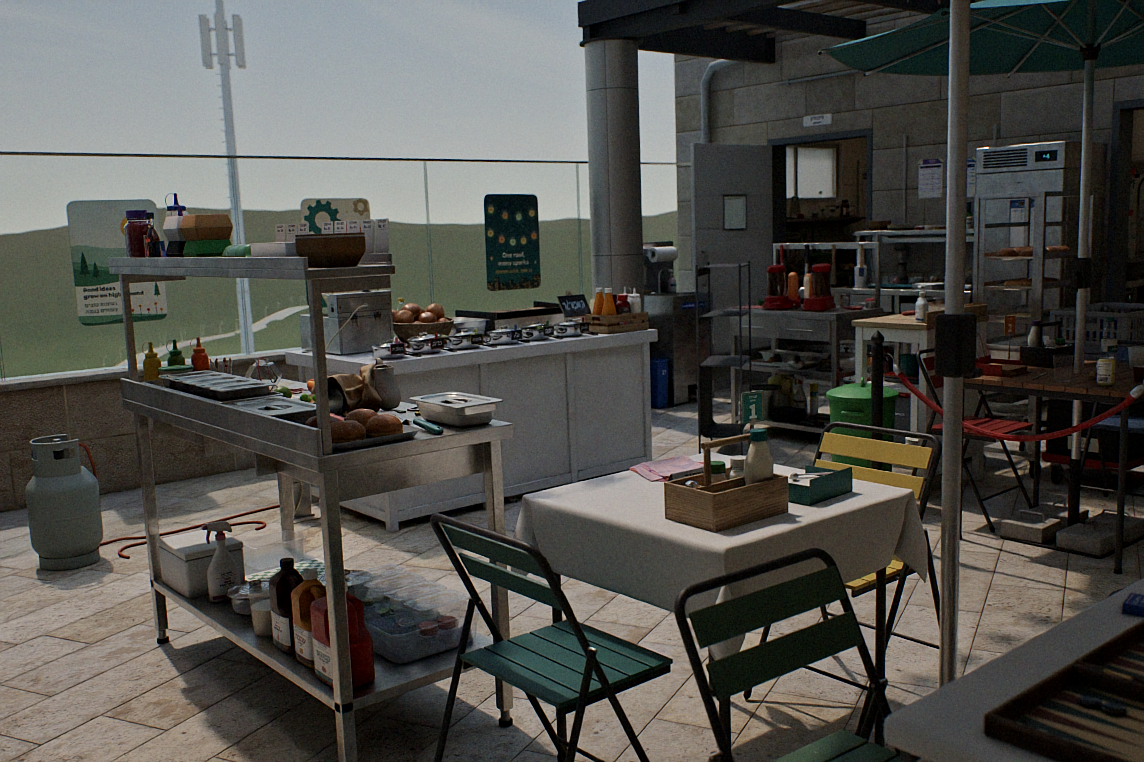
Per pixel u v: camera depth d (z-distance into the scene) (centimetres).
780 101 941.6
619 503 273.8
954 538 226.1
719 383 934.9
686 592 187.5
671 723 313.8
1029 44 514.6
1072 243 711.1
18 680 361.3
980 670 166.4
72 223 614.1
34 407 597.6
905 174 854.4
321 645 289.9
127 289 372.1
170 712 332.8
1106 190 739.6
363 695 283.4
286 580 314.9
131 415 631.9
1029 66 542.8
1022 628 376.3
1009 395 623.0
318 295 262.7
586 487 291.3
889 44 472.9
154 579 385.5
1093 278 735.3
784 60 933.0
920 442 550.1
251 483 640.6
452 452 300.4
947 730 147.4
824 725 309.3
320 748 306.0
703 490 251.1
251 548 506.0
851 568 259.7
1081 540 452.9
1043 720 148.0
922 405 546.5
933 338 545.7
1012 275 730.1
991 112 795.7
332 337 551.2
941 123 827.5
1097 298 741.9
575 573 269.5
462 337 551.2
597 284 820.0
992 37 498.0
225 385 328.5
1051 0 366.9
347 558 485.1
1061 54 522.7
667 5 737.6
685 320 852.7
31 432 597.9
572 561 270.2
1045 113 765.1
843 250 1174.2
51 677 362.9
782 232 975.8
